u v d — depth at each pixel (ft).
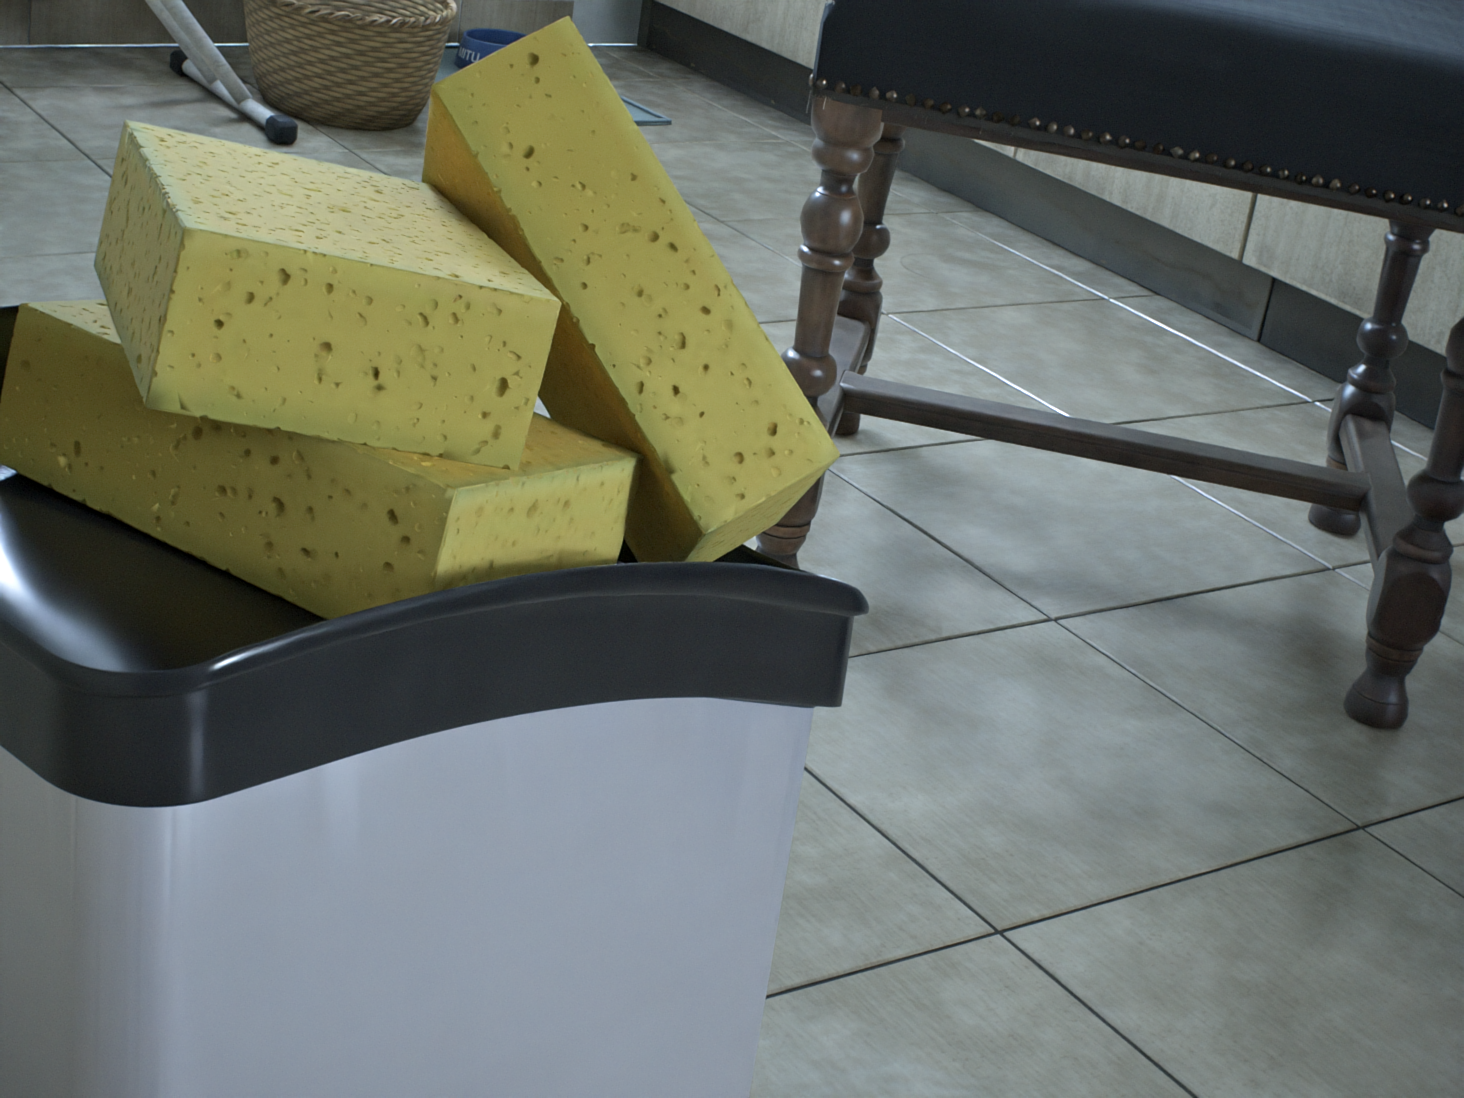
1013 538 6.341
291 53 9.273
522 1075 2.390
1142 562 6.317
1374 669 5.531
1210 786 5.152
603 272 2.342
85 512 2.244
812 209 5.316
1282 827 5.020
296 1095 2.133
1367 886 4.829
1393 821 5.118
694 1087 2.672
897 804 4.875
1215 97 5.022
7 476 2.298
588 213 2.352
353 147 9.145
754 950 2.663
